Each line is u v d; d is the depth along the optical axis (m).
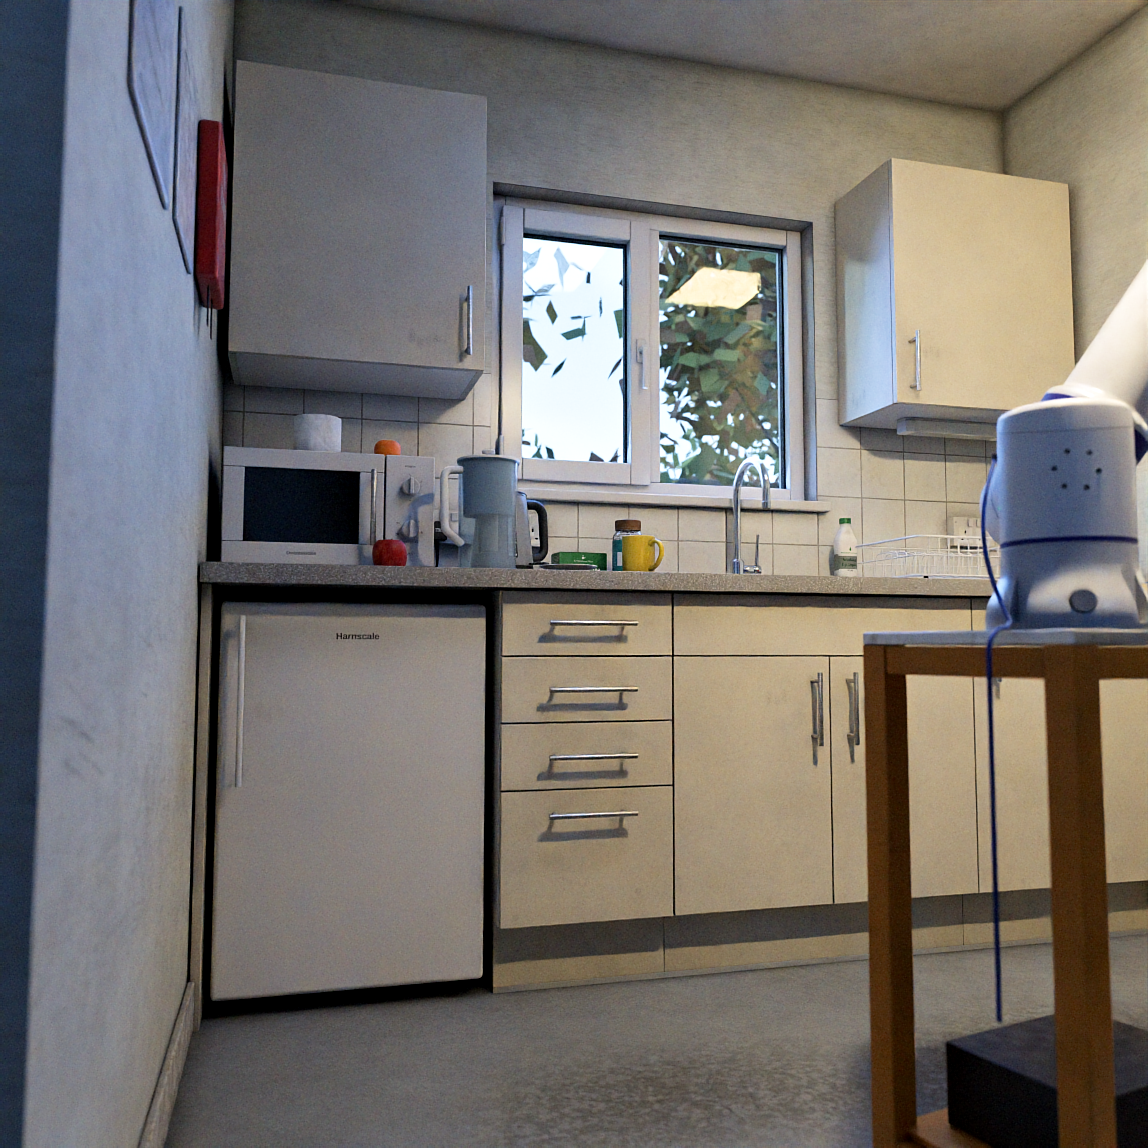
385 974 2.114
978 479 3.239
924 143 3.275
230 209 2.671
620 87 2.999
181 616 1.726
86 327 0.888
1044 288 2.981
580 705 2.232
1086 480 1.226
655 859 2.253
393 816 2.141
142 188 1.188
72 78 0.812
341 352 2.414
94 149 0.905
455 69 2.866
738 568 2.892
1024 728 2.537
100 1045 1.039
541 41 2.942
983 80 3.170
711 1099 1.684
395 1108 1.649
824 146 3.173
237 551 2.208
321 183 2.430
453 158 2.523
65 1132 0.877
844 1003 2.140
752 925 2.373
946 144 3.298
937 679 2.480
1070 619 1.201
